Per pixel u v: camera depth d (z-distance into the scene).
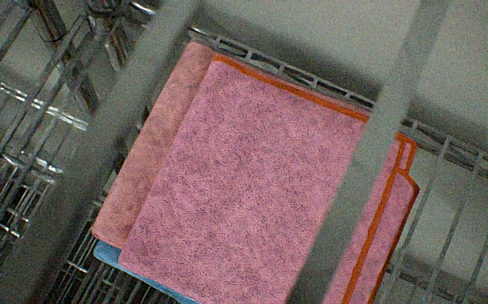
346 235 0.067
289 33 0.503
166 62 0.075
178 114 0.466
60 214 0.068
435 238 0.755
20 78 0.953
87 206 0.071
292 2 0.463
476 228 0.672
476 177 0.571
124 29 0.529
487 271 0.774
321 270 0.066
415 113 0.523
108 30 0.505
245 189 0.442
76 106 0.947
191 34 0.579
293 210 0.437
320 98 0.472
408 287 1.001
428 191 0.464
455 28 0.404
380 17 0.431
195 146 0.451
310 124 0.457
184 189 0.442
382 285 1.062
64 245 0.069
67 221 0.067
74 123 0.904
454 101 0.479
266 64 0.566
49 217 0.067
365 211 0.442
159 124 0.463
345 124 0.459
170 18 0.075
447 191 0.625
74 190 0.068
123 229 0.436
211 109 0.457
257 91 0.465
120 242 0.433
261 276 0.424
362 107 0.479
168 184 0.442
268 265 0.426
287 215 0.436
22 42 0.804
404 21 0.423
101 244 0.441
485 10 0.375
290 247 0.430
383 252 0.452
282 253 0.428
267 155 0.450
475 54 0.417
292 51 0.526
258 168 0.447
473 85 0.449
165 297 0.441
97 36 0.533
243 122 0.457
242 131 0.455
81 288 0.442
